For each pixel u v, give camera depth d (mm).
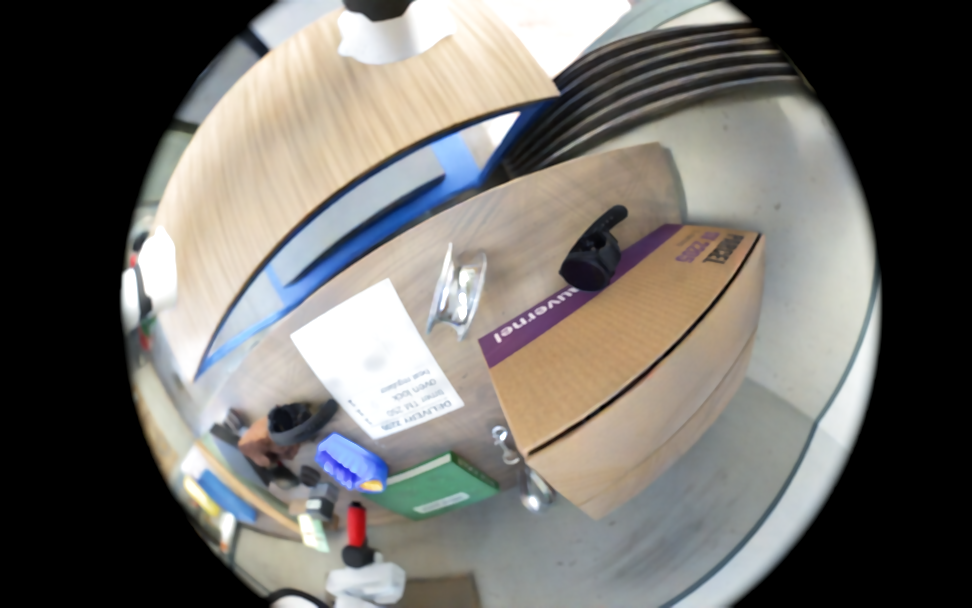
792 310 157
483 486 307
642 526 200
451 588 177
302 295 759
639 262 217
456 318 148
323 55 125
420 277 213
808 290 117
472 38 185
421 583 187
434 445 280
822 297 89
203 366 231
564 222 234
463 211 205
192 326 162
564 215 232
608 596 109
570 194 226
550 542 243
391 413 247
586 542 219
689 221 321
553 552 223
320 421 186
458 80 213
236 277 197
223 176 133
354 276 195
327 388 216
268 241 207
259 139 146
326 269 764
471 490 304
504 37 194
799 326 144
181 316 140
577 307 205
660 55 129
